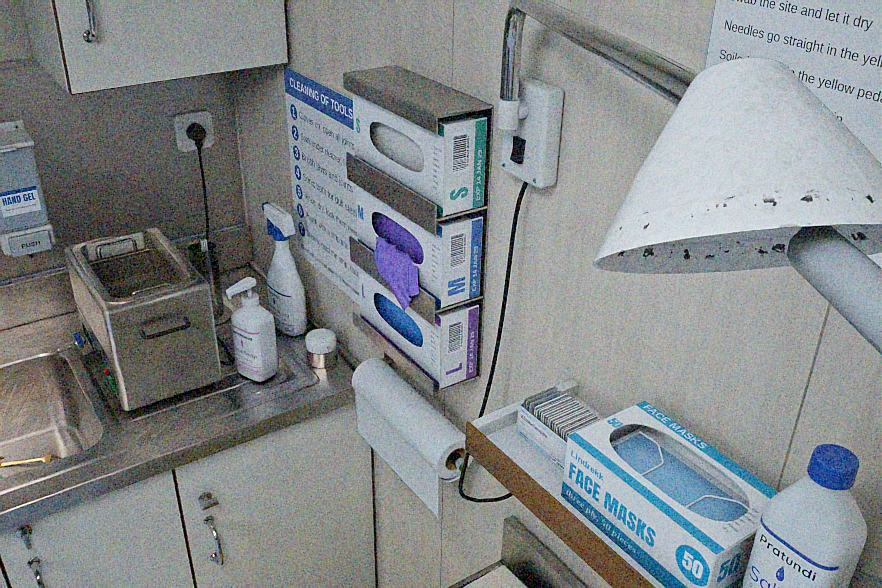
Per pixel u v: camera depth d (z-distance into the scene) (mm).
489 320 1232
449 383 1261
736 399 872
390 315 1367
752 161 338
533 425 997
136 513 1459
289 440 1589
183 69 1455
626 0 853
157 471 1413
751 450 872
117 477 1373
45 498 1313
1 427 1687
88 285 1483
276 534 1674
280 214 1654
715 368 885
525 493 945
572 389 1087
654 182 366
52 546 1390
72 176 1734
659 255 453
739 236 435
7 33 1557
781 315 796
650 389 979
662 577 821
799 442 817
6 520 1290
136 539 1483
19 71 1594
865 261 304
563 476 919
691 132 365
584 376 1078
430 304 1179
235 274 1998
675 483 865
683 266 459
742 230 321
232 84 1851
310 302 1812
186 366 1535
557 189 1024
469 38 1091
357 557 1844
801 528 696
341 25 1370
